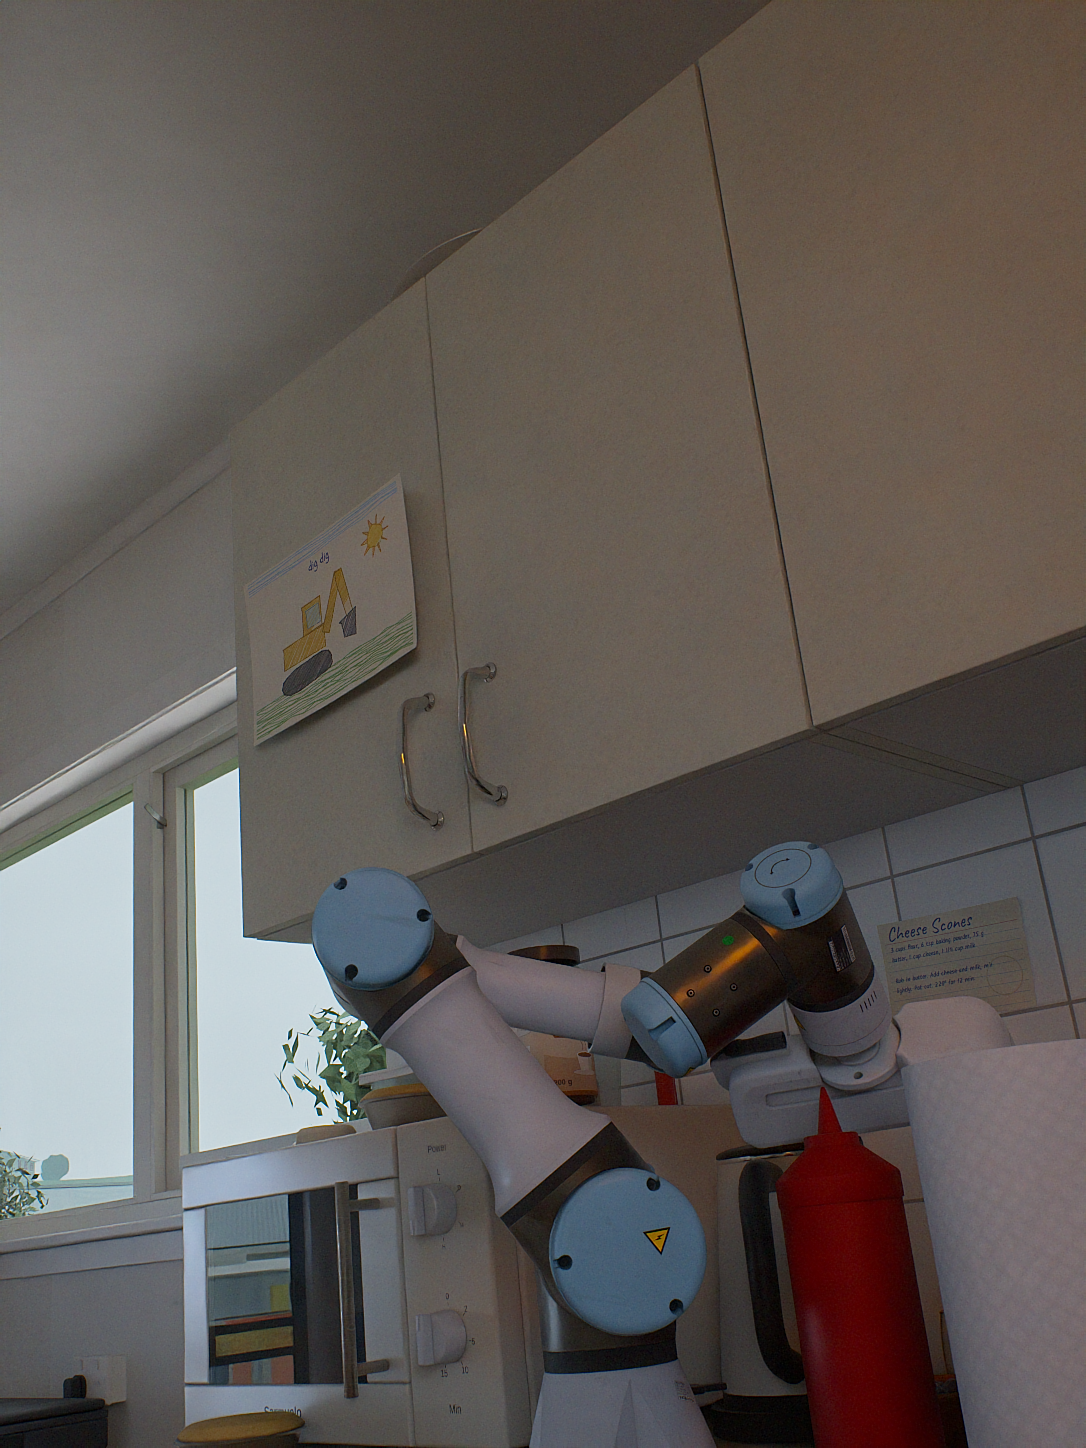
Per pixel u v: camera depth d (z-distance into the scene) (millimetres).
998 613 1018
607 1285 799
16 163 1835
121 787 2739
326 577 1603
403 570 1501
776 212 1240
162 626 2590
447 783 1422
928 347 1101
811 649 1131
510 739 1367
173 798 2643
